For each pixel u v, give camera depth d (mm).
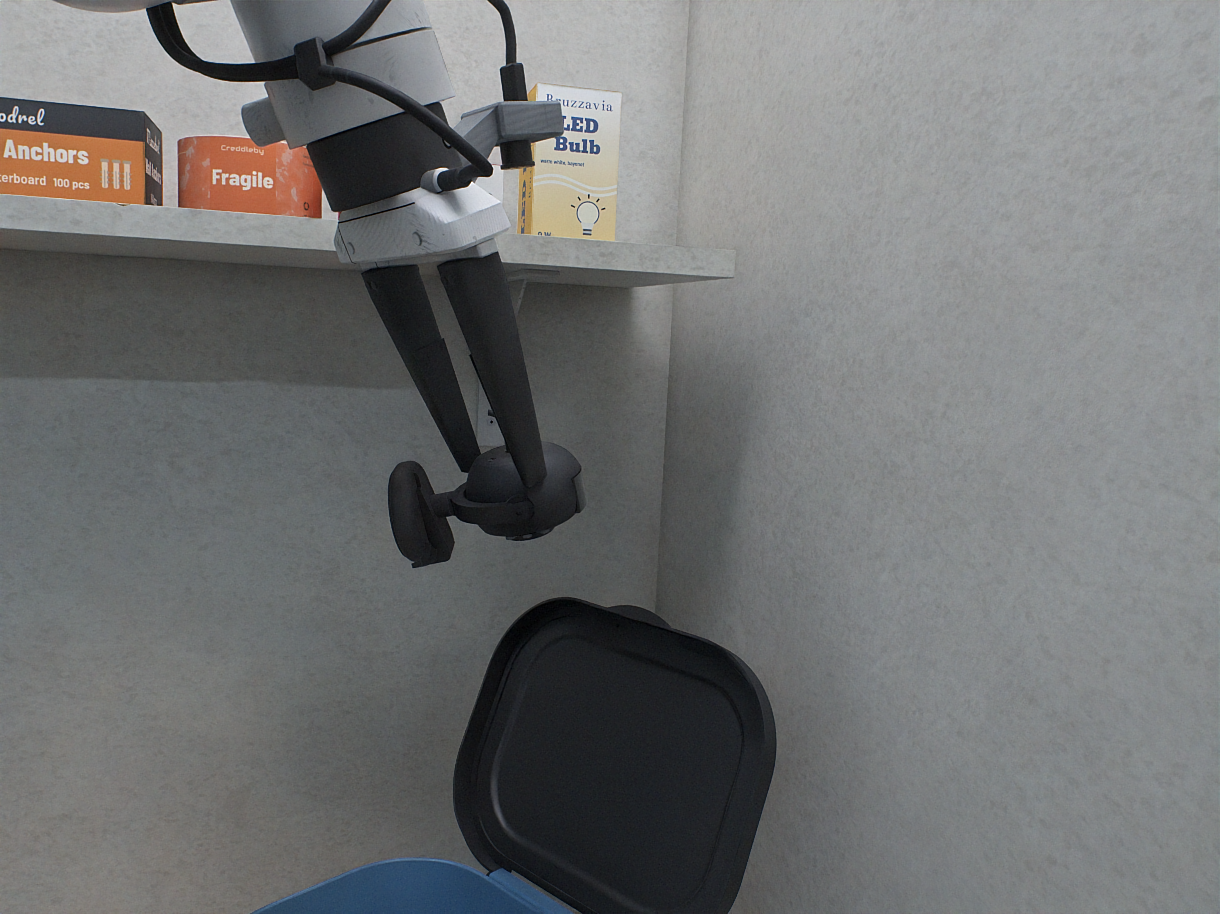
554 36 802
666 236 853
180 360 754
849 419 579
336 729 829
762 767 514
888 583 539
